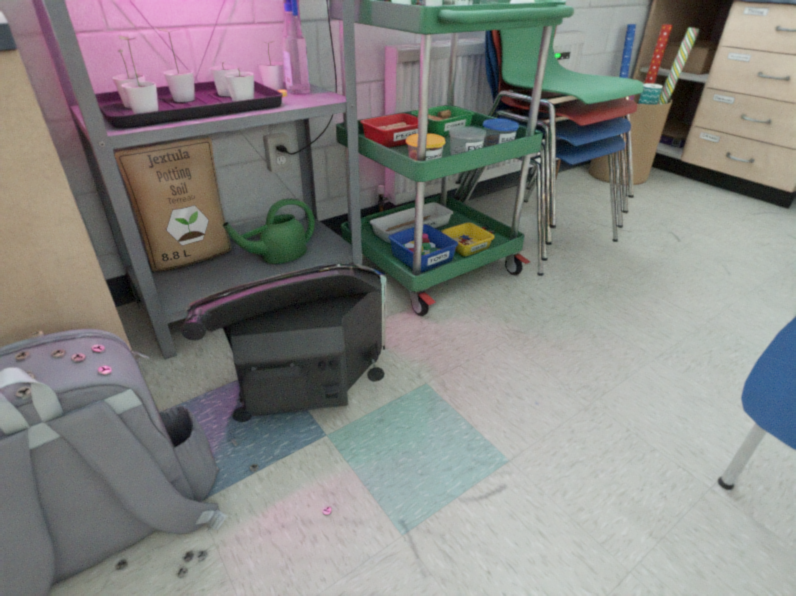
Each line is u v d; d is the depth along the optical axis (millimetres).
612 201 1955
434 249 1651
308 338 1098
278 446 1142
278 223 1584
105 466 795
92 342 821
